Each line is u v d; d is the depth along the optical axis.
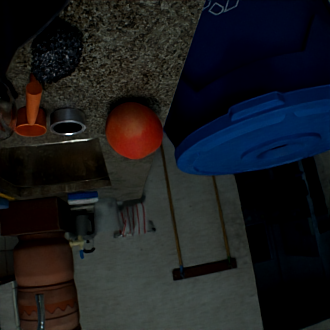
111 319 1.896
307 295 5.779
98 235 2.068
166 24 0.235
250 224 6.133
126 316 1.917
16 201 0.899
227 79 0.633
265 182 6.484
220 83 0.646
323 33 0.591
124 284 1.986
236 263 2.119
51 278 0.859
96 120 0.406
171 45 0.266
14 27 0.065
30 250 0.862
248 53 0.627
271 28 0.619
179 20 0.232
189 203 2.233
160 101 0.380
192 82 0.751
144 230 2.034
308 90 0.526
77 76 0.290
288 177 4.705
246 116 0.572
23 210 0.894
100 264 2.006
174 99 0.848
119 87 0.328
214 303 2.022
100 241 2.057
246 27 0.643
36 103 0.272
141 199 2.193
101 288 1.955
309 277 5.928
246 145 0.760
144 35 0.245
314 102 0.522
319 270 6.006
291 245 5.794
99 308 1.909
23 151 0.864
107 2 0.200
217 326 1.971
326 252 6.160
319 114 0.596
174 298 2.000
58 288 0.864
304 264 6.007
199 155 0.759
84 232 1.370
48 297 0.831
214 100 0.654
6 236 0.950
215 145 0.686
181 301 1.999
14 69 0.255
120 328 1.885
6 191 0.747
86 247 2.029
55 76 0.218
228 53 0.658
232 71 0.630
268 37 0.615
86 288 1.940
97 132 0.450
